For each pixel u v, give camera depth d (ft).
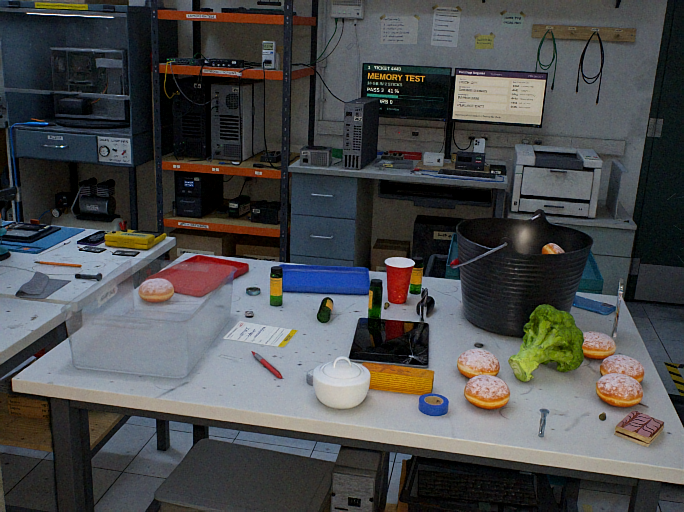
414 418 4.663
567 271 5.725
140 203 16.024
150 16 13.560
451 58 14.005
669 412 4.880
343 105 14.628
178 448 9.024
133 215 13.745
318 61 14.384
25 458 8.687
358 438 4.578
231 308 6.287
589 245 5.832
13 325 5.922
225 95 13.442
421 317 6.111
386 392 4.976
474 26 13.772
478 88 13.481
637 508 4.541
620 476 4.521
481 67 13.951
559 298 5.821
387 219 15.105
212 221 13.716
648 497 4.507
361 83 14.445
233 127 13.647
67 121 13.973
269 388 4.959
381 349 5.565
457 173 12.498
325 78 14.547
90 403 5.095
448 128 14.078
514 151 13.668
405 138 14.477
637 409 4.900
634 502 4.546
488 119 13.600
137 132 13.495
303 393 4.913
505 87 13.390
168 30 14.364
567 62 13.647
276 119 14.956
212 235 14.028
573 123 13.924
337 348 5.610
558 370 5.376
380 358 5.415
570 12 13.405
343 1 13.973
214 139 13.711
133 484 8.299
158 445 8.949
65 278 7.005
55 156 13.648
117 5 12.704
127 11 12.705
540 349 5.192
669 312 14.181
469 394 4.792
